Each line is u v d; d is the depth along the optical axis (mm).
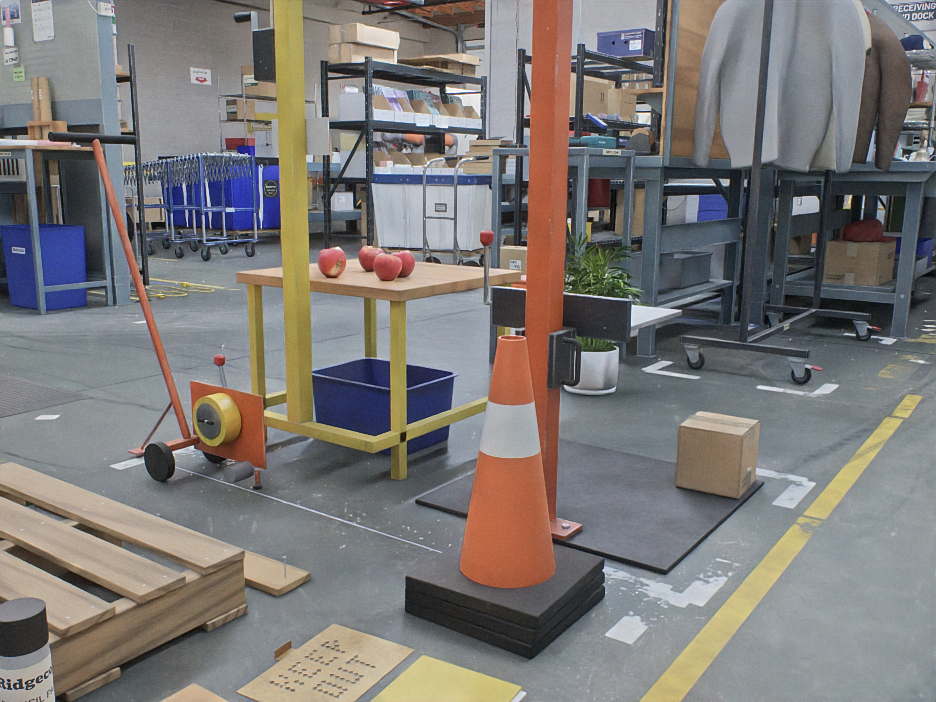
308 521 1979
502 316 1969
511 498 1496
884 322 4798
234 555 1525
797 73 3318
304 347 2260
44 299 4737
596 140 3440
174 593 1435
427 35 21091
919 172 4131
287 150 2149
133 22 14975
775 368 3614
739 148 3471
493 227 3536
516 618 1432
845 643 1486
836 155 3275
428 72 8765
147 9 15159
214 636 1486
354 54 8240
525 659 1426
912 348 4073
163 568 1468
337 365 2665
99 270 5301
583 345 3154
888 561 1806
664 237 3753
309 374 2288
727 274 4645
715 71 3461
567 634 1505
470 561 1538
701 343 3536
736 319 4843
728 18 3419
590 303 1834
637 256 4323
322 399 2549
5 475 1904
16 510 1709
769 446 2568
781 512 2063
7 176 5153
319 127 2142
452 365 3603
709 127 3547
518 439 1491
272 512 2029
